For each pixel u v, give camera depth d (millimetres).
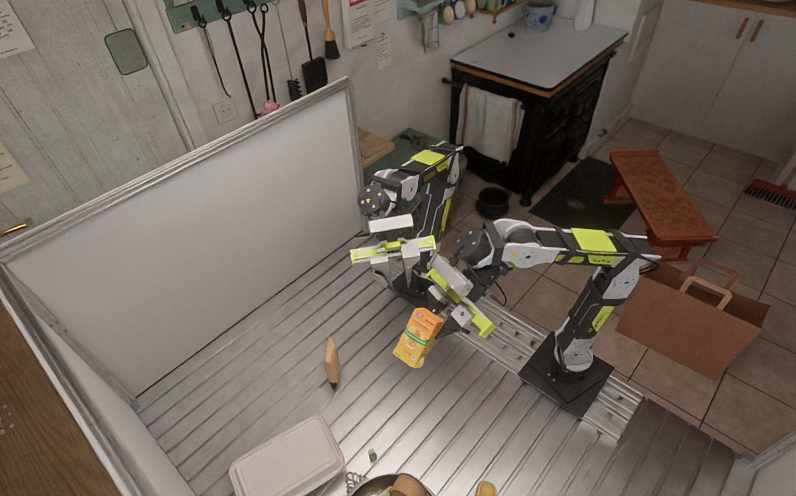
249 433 1171
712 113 3051
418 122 2626
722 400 1912
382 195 935
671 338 1989
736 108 2943
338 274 1544
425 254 1302
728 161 3073
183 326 1266
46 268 925
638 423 1145
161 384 1281
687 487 1049
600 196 2872
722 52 2828
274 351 1341
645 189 2473
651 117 3423
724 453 1086
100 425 593
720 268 1796
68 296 985
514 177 2754
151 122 1540
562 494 1050
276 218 1338
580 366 1130
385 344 1341
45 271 926
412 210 2247
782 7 2546
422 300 1403
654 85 3194
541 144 2505
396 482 982
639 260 861
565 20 2879
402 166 1054
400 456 1114
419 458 1109
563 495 1039
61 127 1353
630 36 2733
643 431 1130
